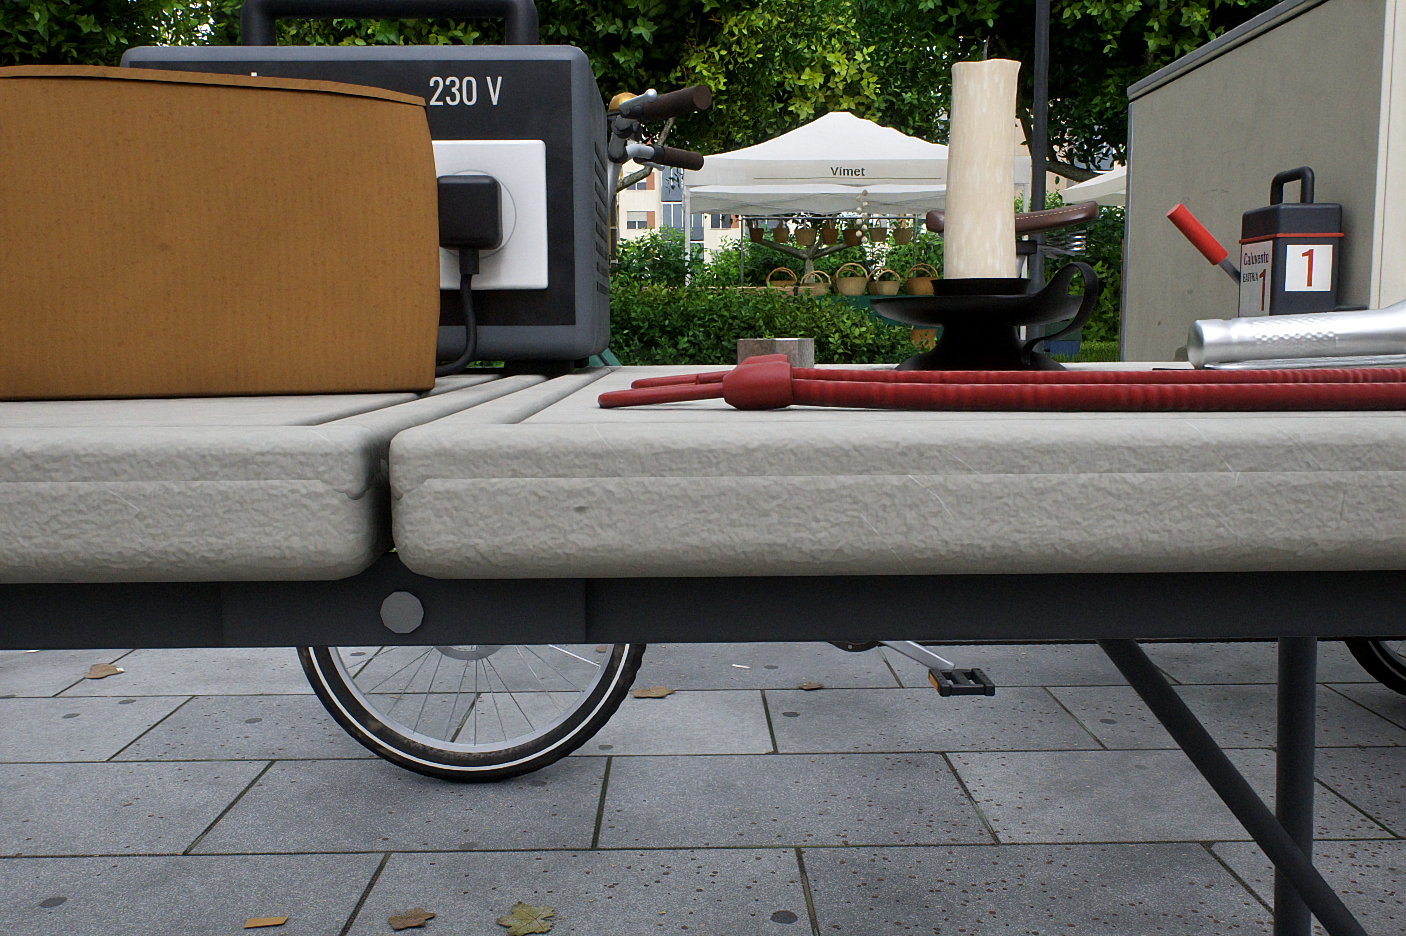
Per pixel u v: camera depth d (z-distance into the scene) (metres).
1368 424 0.310
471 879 1.696
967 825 1.871
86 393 0.454
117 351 0.456
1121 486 0.306
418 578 0.334
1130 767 2.115
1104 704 2.473
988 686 1.861
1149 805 1.945
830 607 0.344
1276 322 0.703
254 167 0.466
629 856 1.767
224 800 1.990
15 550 0.304
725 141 39.616
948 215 0.737
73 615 0.341
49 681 2.685
